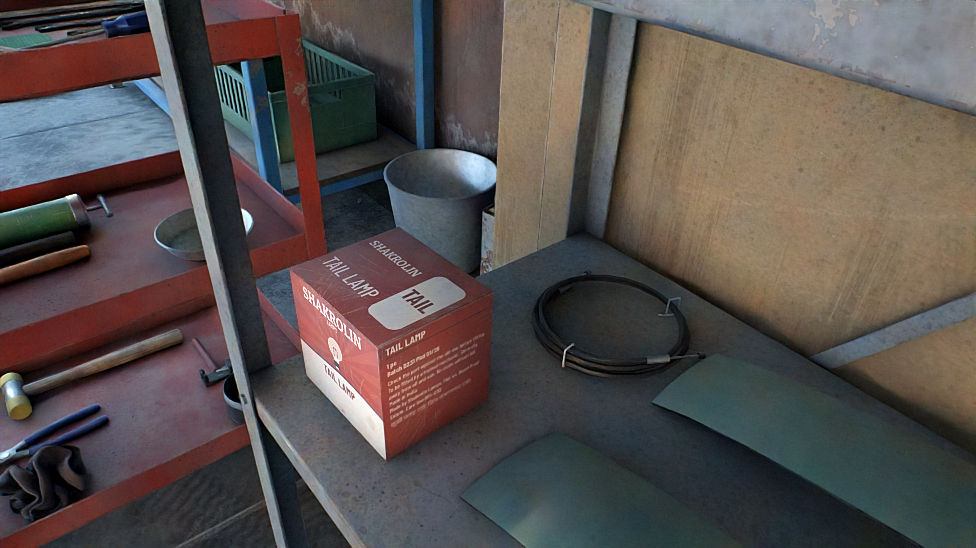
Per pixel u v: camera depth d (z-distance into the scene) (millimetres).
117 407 1173
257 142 1619
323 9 2276
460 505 502
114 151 2286
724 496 518
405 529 483
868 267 605
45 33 881
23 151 2260
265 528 1106
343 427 562
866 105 559
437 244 1644
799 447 515
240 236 541
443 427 566
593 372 619
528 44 849
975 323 550
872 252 597
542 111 871
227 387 1170
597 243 825
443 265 555
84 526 1094
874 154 567
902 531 450
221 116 485
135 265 990
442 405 551
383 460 535
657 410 592
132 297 869
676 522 446
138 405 1179
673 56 689
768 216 667
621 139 783
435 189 1831
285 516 736
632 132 766
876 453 502
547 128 875
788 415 544
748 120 648
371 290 522
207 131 484
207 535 1094
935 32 101
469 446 550
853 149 580
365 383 507
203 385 1227
